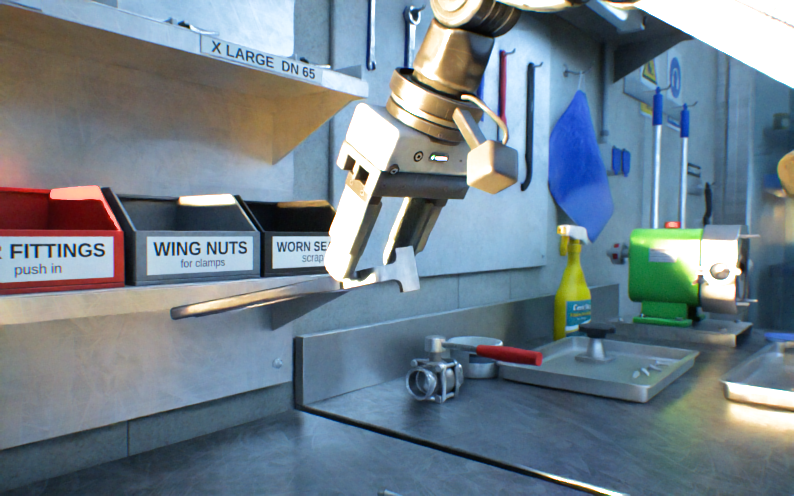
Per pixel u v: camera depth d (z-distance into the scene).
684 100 2.449
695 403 0.917
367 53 0.983
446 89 0.415
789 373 1.103
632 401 0.919
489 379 1.055
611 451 0.713
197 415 0.777
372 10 0.980
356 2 0.960
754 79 2.827
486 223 1.283
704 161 2.729
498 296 1.356
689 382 1.046
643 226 2.108
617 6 0.352
